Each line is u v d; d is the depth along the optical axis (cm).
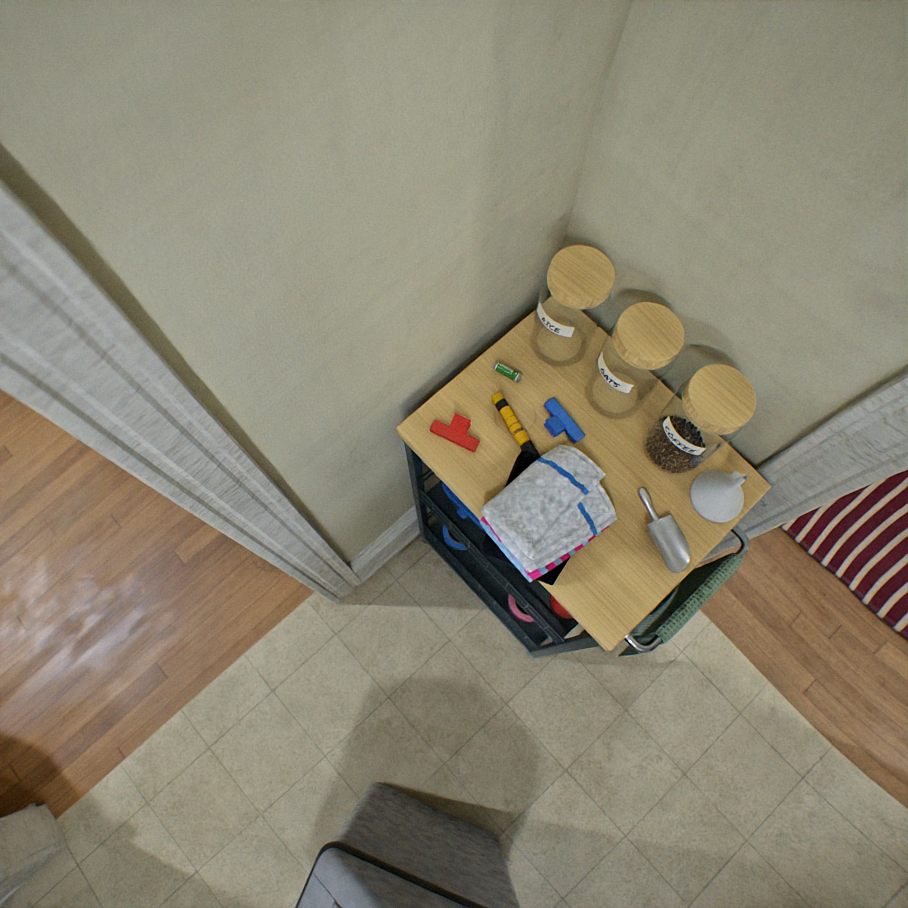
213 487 69.5
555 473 82.8
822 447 75.6
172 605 166.0
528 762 152.5
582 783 150.7
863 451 70.5
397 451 110.1
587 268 76.8
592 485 82.5
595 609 82.7
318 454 87.0
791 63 54.1
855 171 54.8
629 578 83.6
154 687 160.5
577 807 149.3
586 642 92.0
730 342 78.1
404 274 67.1
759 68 55.5
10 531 173.4
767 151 58.0
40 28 30.7
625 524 85.6
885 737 150.8
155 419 53.1
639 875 144.6
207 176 39.7
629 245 80.5
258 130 39.7
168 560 169.3
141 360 46.0
